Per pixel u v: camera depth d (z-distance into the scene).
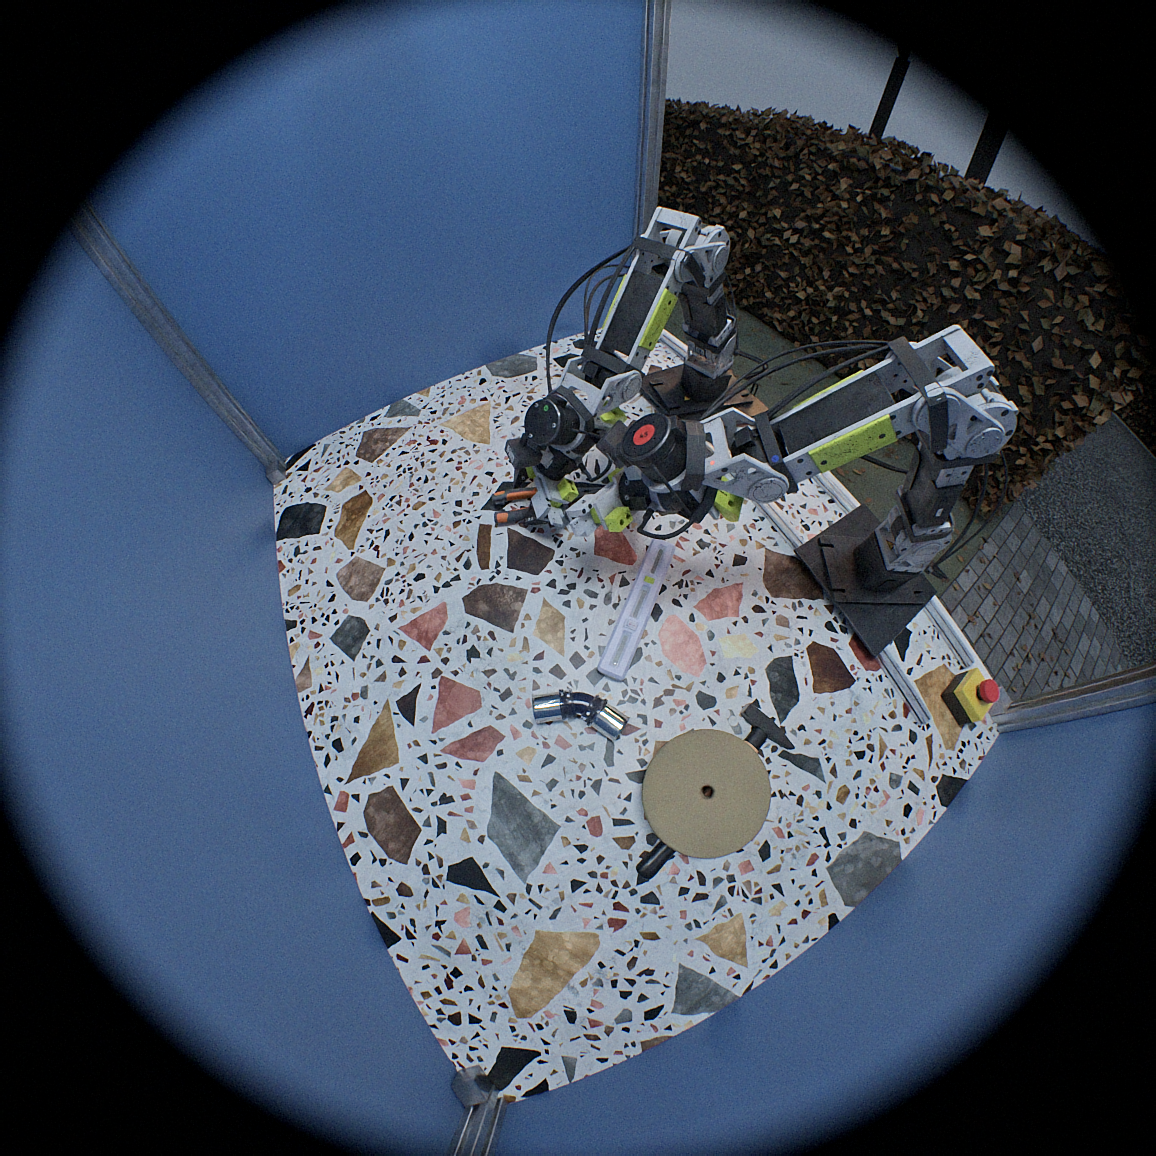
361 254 0.537
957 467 0.295
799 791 0.456
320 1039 0.193
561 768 0.492
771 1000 0.296
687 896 0.405
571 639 0.574
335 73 0.264
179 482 0.420
